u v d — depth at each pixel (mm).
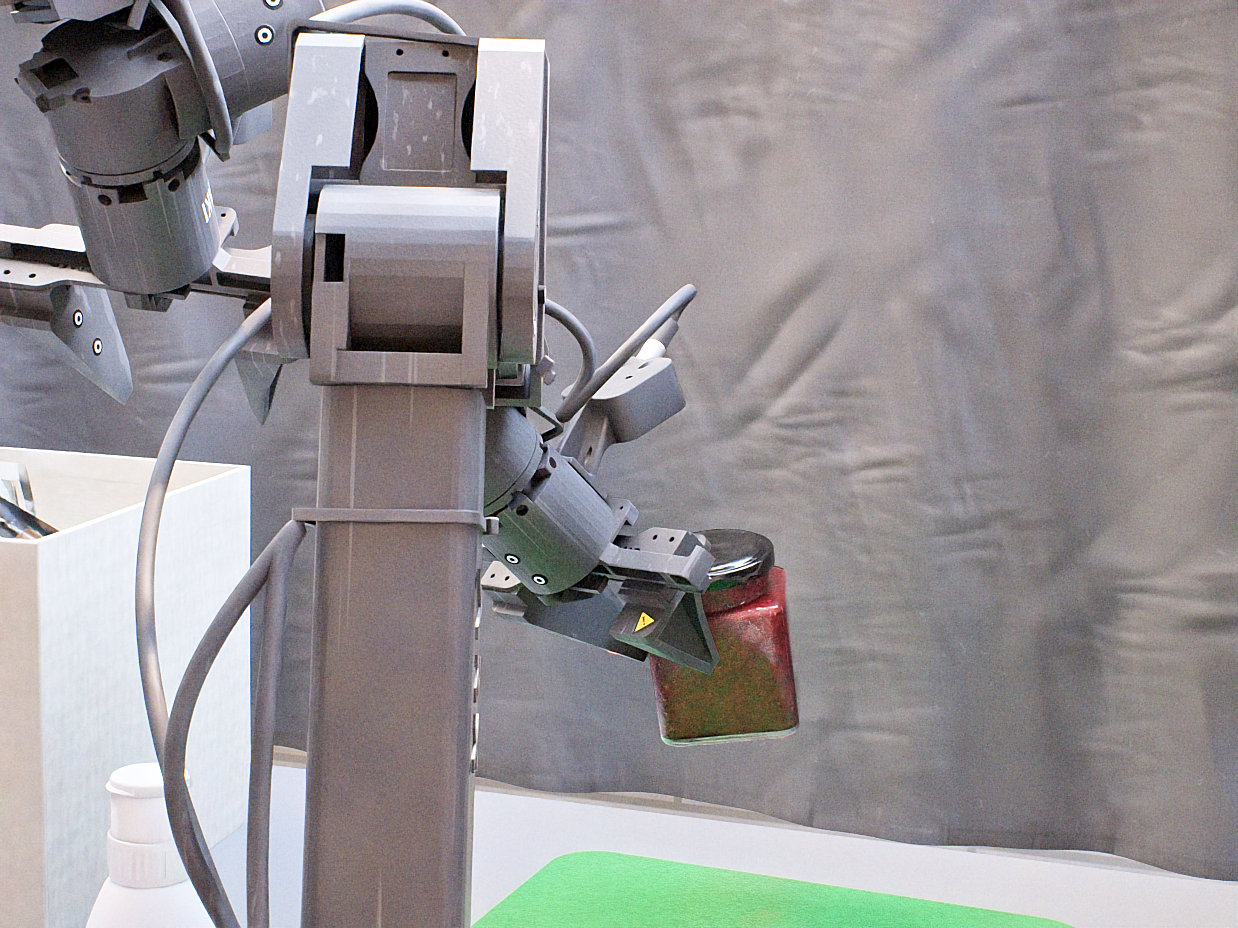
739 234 1298
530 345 716
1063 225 1235
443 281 702
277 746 1539
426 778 690
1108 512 1258
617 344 1333
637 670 1367
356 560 697
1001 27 1225
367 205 710
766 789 1340
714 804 1446
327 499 700
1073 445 1255
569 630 1122
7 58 1436
